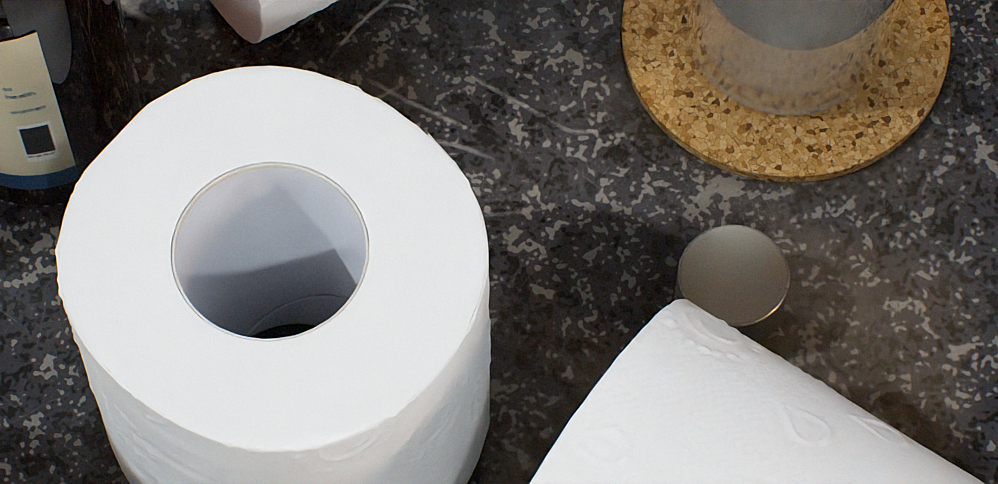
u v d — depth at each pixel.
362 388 0.737
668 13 0.897
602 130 0.887
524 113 0.889
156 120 0.769
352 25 0.902
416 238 0.755
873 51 0.891
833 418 0.742
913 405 0.849
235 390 0.737
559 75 0.895
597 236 0.872
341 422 0.733
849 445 0.735
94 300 0.748
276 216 0.792
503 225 0.873
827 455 0.730
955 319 0.860
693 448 0.727
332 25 0.902
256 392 0.737
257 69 0.776
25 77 0.801
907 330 0.859
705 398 0.735
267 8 0.843
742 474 0.724
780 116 0.882
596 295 0.864
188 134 0.768
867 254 0.869
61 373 0.854
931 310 0.861
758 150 0.877
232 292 0.823
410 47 0.899
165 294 0.748
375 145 0.766
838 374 0.853
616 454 0.727
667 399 0.733
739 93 0.885
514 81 0.894
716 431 0.730
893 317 0.860
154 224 0.757
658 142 0.885
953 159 0.882
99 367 0.745
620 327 0.859
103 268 0.751
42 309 0.863
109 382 0.749
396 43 0.899
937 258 0.868
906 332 0.858
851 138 0.878
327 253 0.806
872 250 0.869
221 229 0.786
